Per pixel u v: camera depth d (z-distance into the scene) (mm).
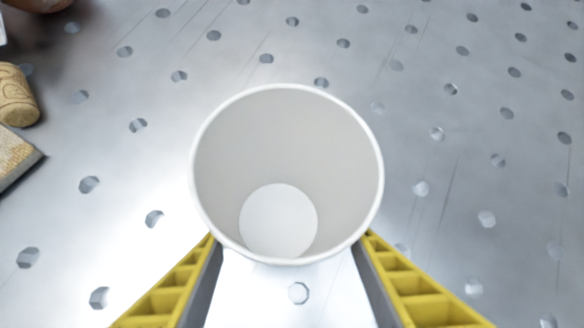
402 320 71
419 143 232
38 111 202
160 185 199
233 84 237
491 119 249
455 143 236
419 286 89
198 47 249
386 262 99
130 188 196
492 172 229
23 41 234
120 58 237
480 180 225
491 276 196
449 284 192
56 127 208
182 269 96
